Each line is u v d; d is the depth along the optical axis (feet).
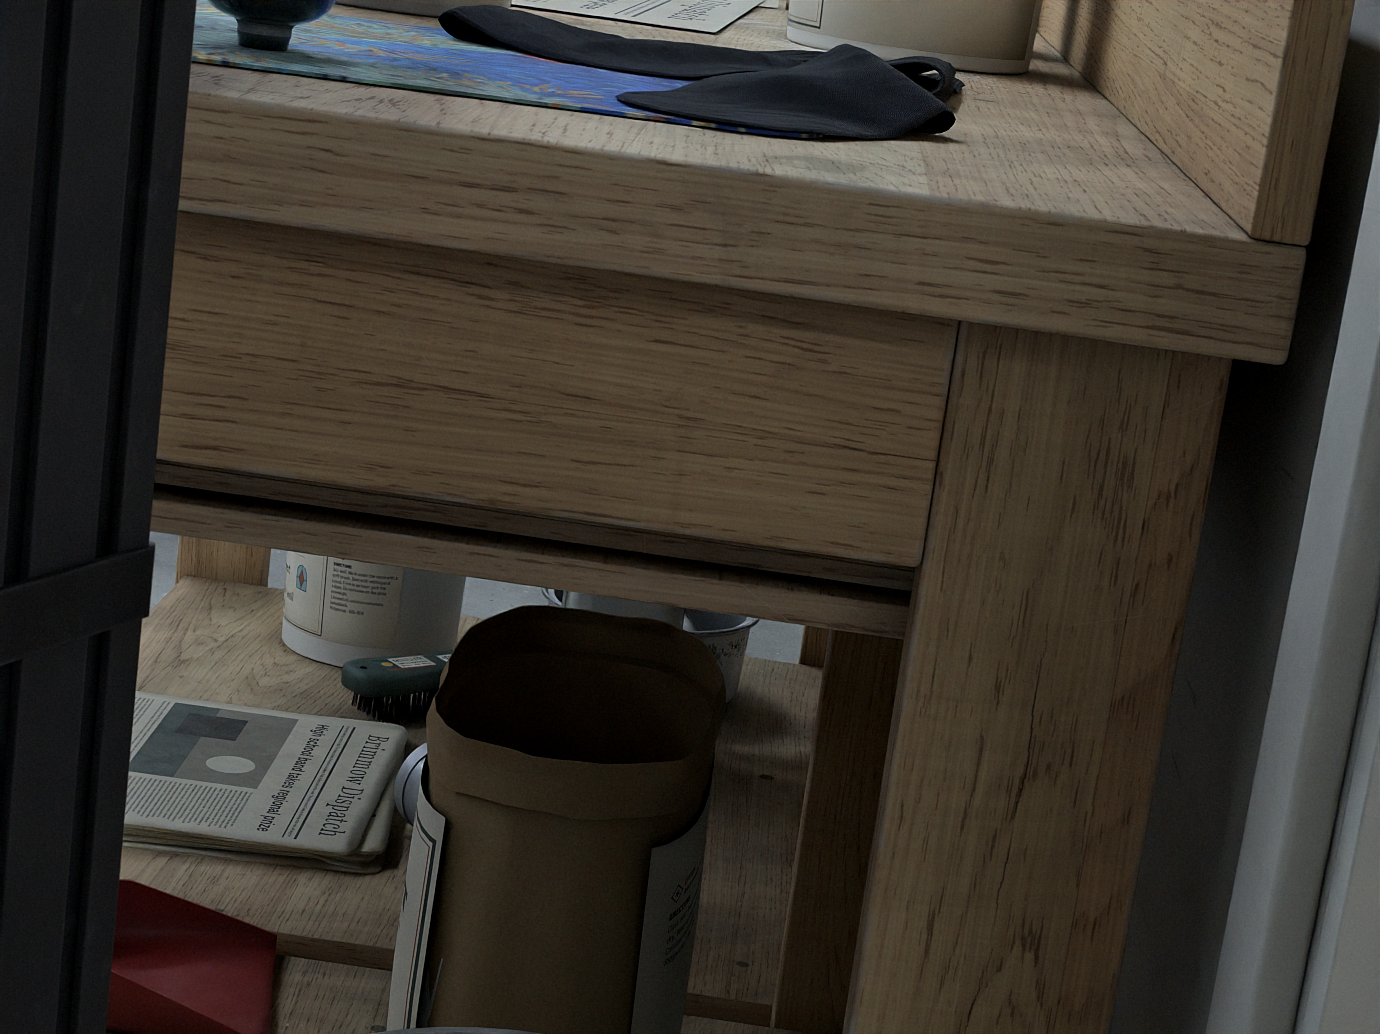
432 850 4.814
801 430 2.943
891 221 2.784
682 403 2.944
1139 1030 3.436
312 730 7.600
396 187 2.806
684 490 2.966
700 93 3.328
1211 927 3.045
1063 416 2.920
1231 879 2.968
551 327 2.933
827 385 2.930
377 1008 6.046
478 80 3.244
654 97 3.247
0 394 1.746
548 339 2.937
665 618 7.390
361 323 2.944
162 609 8.698
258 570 9.086
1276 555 2.976
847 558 3.135
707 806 5.097
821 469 2.952
